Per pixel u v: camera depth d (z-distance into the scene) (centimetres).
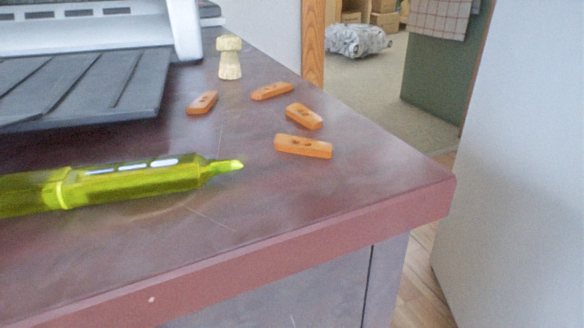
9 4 38.1
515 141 65.5
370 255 21.9
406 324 92.4
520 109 63.9
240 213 16.5
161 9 41.0
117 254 14.4
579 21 50.4
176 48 37.2
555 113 55.3
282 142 21.4
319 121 23.9
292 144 21.1
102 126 25.1
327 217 16.2
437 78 196.4
